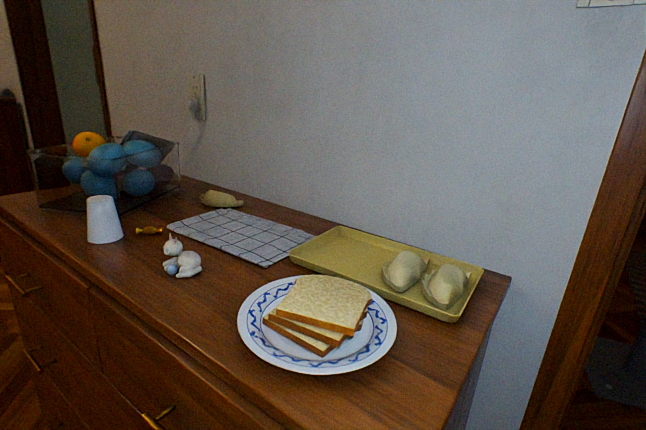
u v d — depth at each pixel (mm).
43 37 1743
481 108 580
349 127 732
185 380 404
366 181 739
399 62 640
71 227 669
